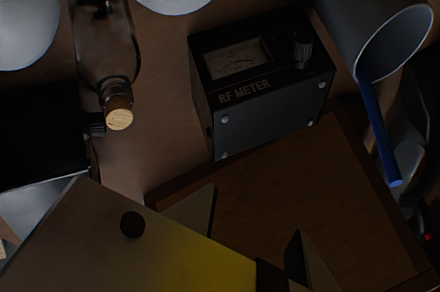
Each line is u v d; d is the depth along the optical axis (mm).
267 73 283
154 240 81
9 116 261
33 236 68
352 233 390
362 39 255
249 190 435
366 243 383
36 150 250
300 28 315
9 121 259
